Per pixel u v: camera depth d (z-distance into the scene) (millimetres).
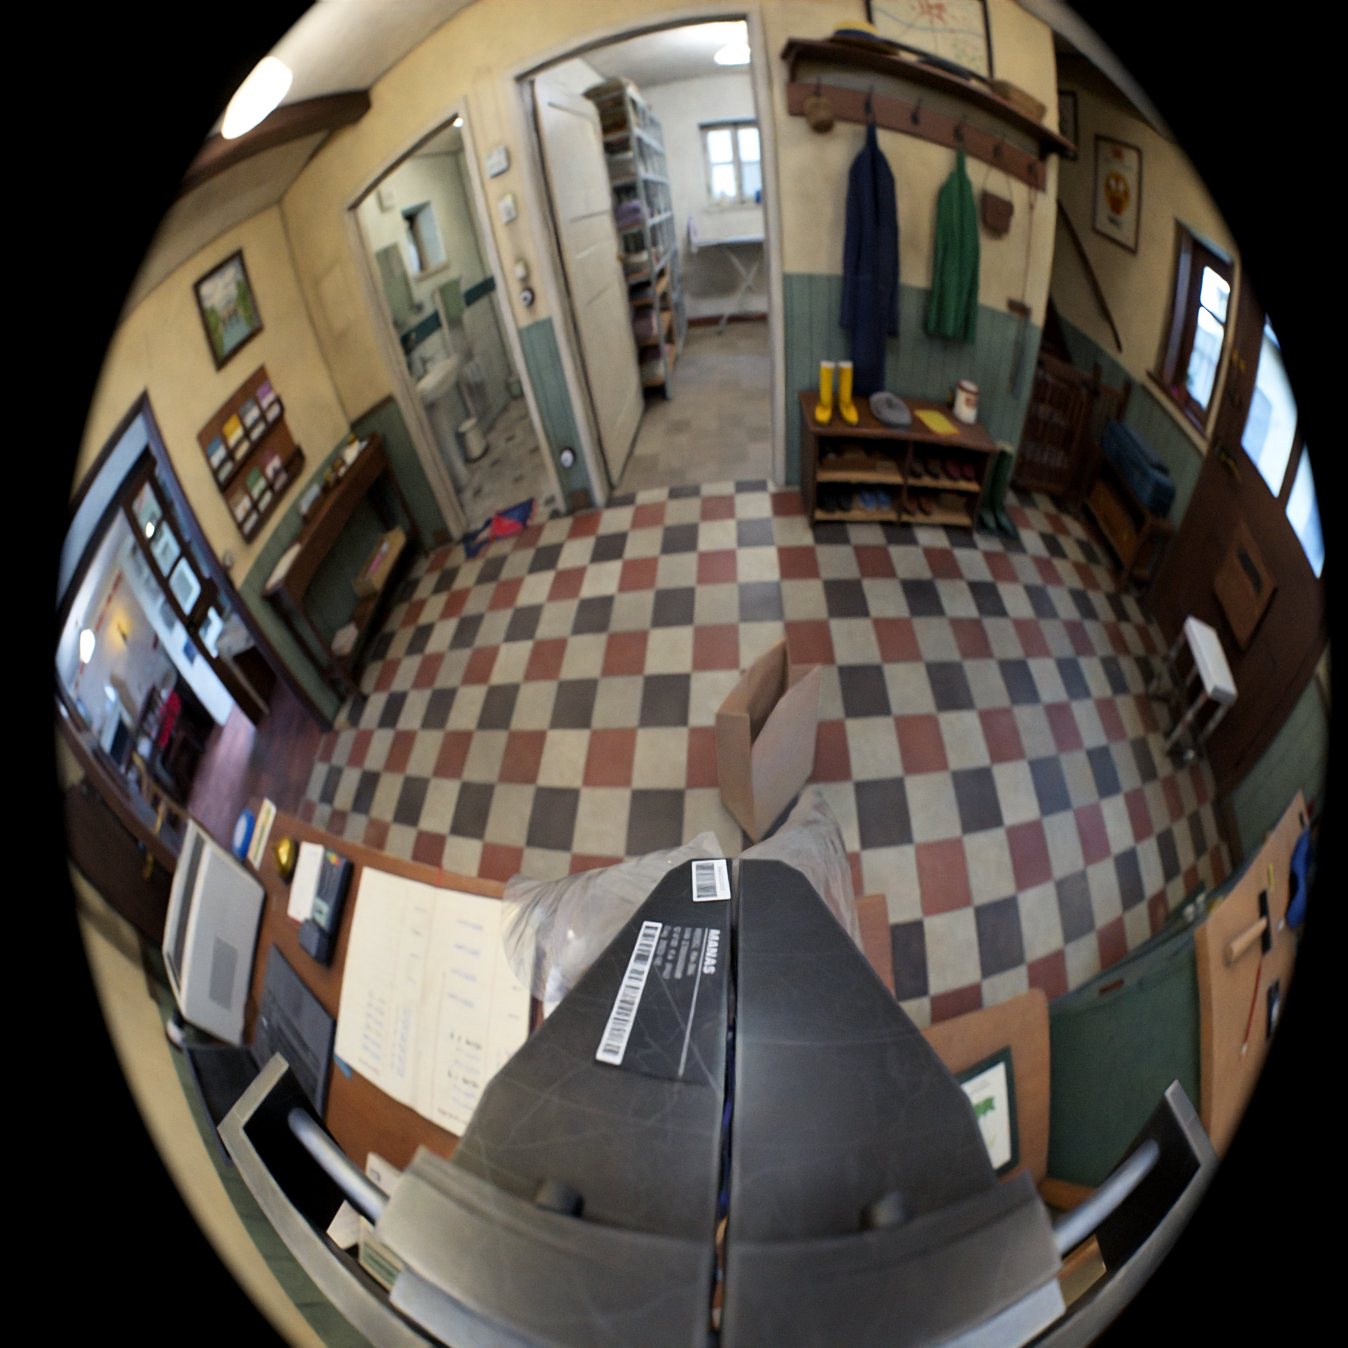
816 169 1104
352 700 1929
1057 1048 486
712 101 2367
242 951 406
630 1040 51
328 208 858
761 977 62
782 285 1499
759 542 1989
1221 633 735
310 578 1452
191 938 264
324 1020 392
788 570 1865
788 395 1866
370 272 1262
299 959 459
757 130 1044
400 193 1630
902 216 1157
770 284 1510
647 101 2370
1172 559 1117
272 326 976
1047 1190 281
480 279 3016
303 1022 383
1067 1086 412
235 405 871
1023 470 1996
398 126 736
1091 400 1399
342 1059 376
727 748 1122
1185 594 1039
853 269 1325
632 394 2683
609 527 2233
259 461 1137
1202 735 822
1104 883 898
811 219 1268
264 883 542
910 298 1413
